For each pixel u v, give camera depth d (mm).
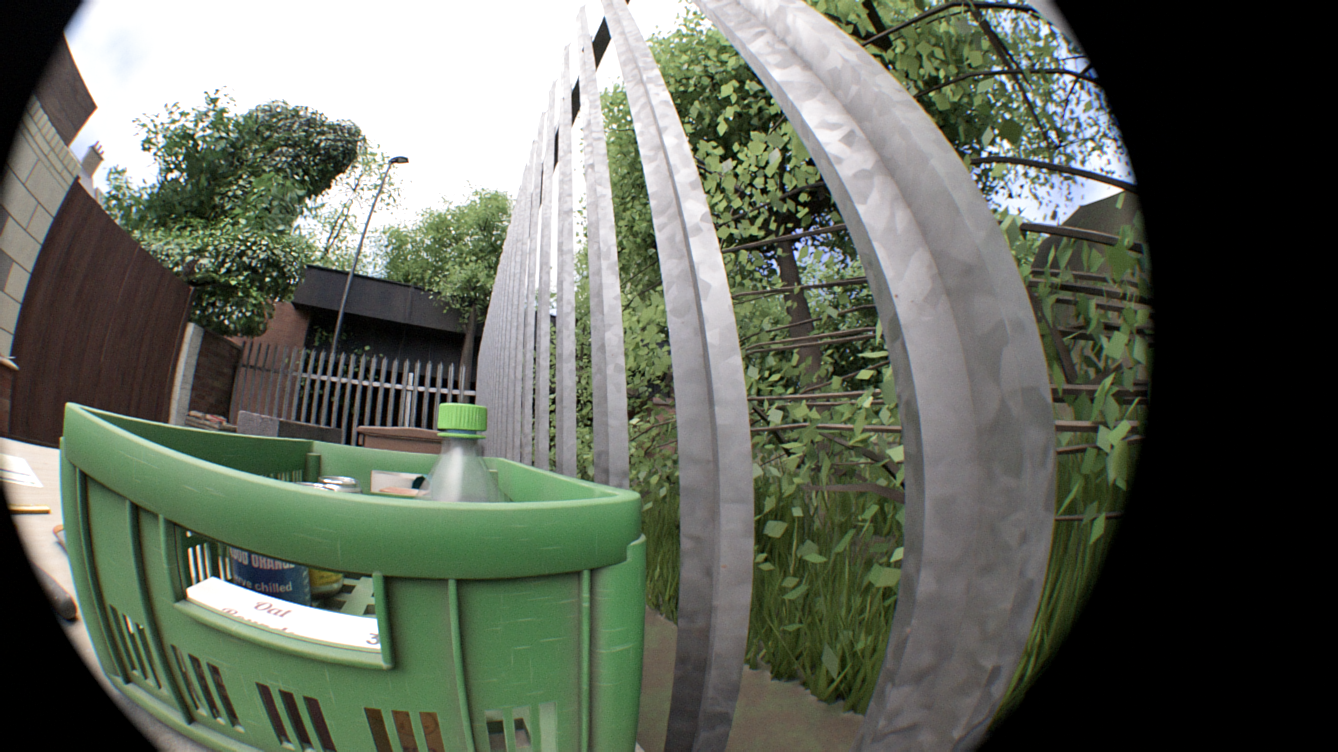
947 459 60
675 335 235
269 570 132
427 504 93
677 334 234
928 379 72
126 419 72
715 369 189
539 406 647
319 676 55
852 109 101
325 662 59
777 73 135
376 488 982
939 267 73
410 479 1000
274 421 379
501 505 102
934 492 60
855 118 102
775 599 973
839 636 535
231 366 3121
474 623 86
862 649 415
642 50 323
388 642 69
